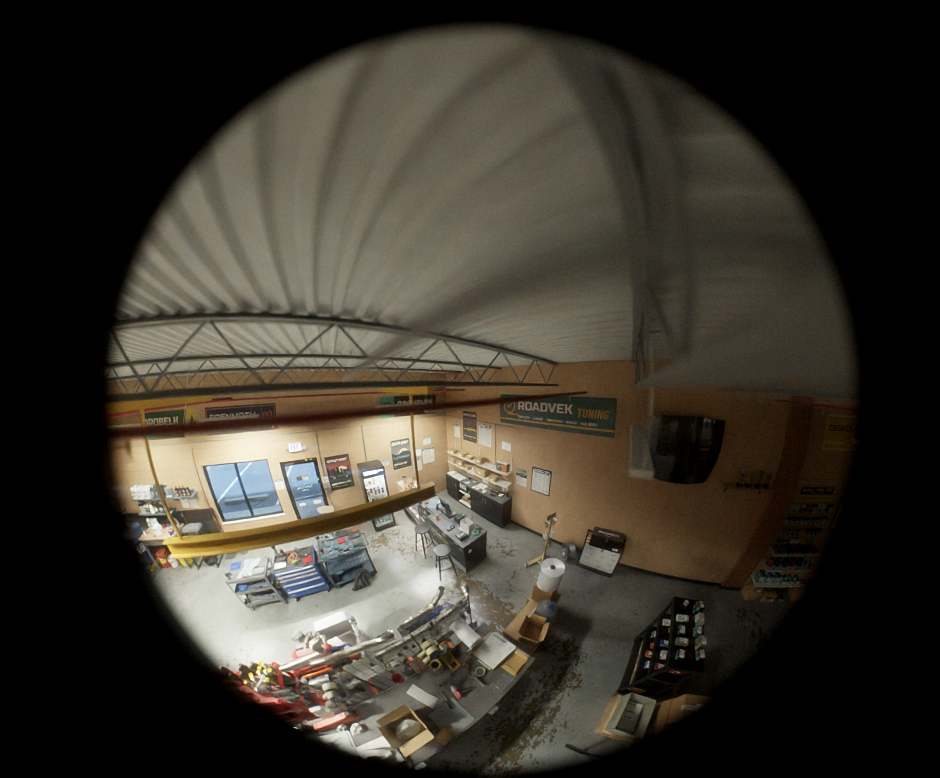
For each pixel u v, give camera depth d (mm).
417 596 2085
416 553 3150
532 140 146
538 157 186
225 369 1317
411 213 330
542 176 226
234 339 714
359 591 1877
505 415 4360
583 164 167
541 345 2024
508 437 4339
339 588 1767
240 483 1773
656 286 479
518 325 1354
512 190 279
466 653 870
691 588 1115
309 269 412
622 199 199
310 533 924
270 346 1135
